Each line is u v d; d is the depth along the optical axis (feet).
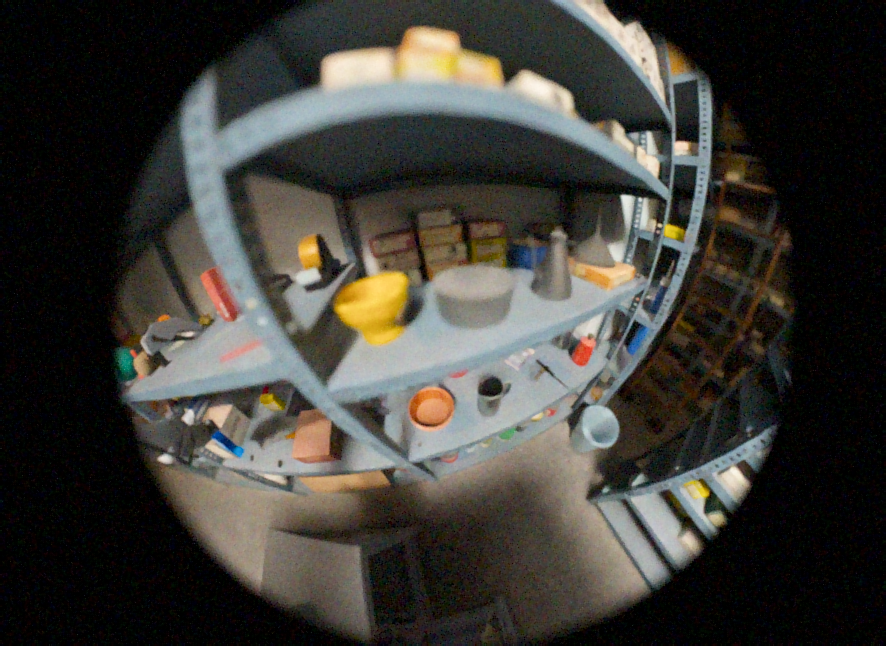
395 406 2.050
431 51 0.223
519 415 1.802
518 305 1.149
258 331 0.425
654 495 0.778
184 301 0.940
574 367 2.236
